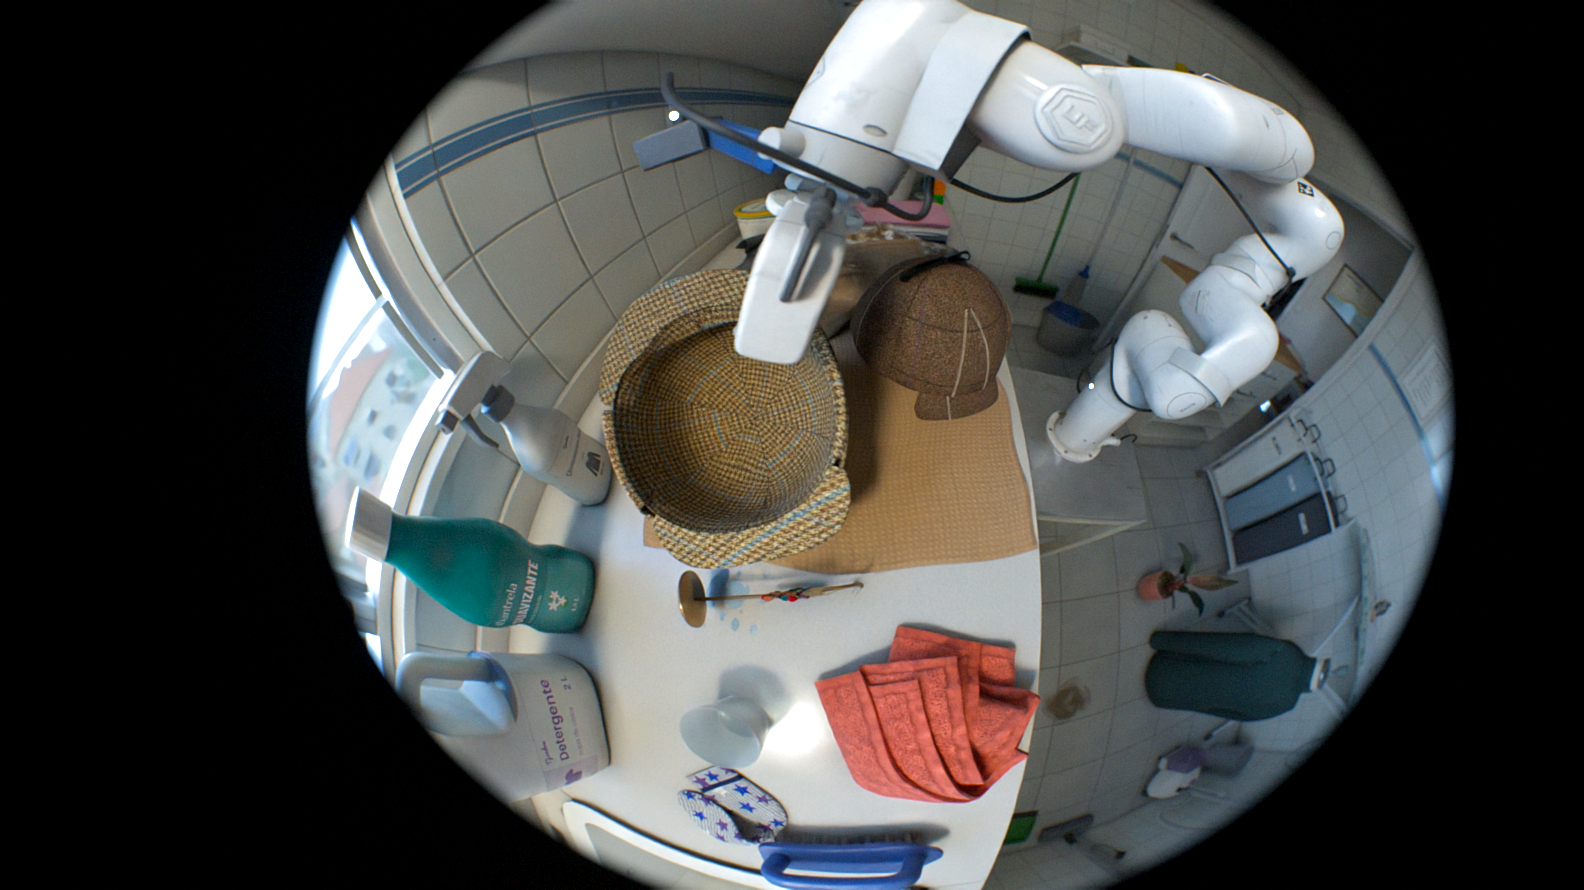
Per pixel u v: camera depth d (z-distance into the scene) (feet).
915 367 1.050
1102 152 0.279
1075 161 0.312
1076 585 3.250
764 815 0.259
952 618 0.771
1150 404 0.985
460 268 0.330
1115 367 1.233
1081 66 0.248
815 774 0.421
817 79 0.250
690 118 0.207
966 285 0.970
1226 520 3.267
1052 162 0.332
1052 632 2.889
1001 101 0.248
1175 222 3.016
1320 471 1.741
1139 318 1.064
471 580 0.244
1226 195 2.096
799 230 0.377
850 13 0.528
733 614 0.741
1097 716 1.995
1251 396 2.677
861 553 0.887
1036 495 1.563
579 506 0.872
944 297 0.947
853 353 1.395
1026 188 3.778
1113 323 5.237
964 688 0.544
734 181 2.006
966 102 0.253
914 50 0.188
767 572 0.833
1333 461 1.520
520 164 0.341
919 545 0.908
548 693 0.269
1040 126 0.267
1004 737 0.410
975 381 1.091
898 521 0.954
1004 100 0.245
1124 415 1.315
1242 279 0.576
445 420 0.274
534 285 0.723
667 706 0.501
